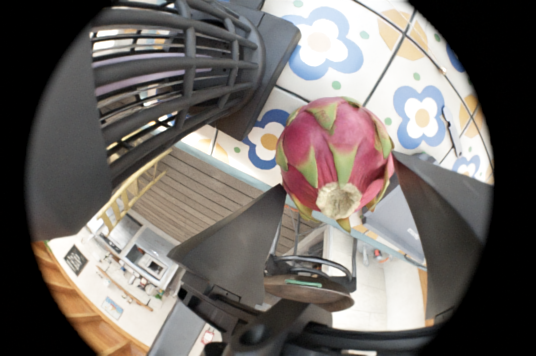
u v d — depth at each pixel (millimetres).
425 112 110
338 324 673
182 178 1575
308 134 86
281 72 141
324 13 93
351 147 73
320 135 82
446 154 123
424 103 106
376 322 708
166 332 142
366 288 905
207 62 53
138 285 2225
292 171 98
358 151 75
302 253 1577
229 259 79
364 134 75
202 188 1567
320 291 510
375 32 88
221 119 158
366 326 680
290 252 1713
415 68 91
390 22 74
